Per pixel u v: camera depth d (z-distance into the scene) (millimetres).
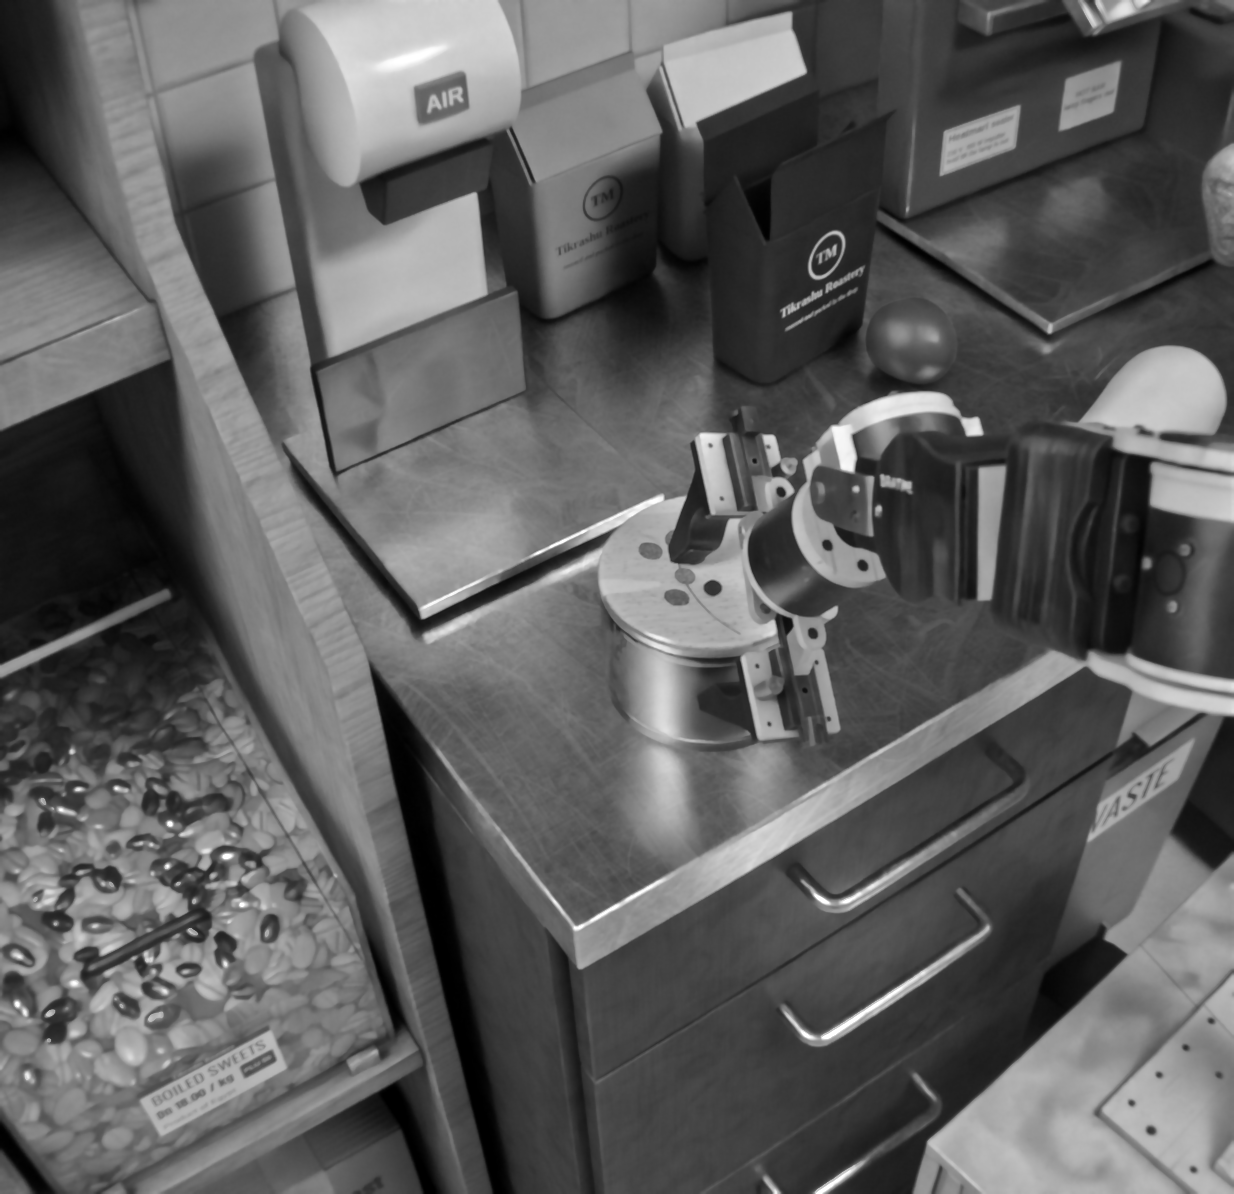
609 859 826
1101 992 1232
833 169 1016
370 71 793
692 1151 1116
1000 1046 1397
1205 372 986
